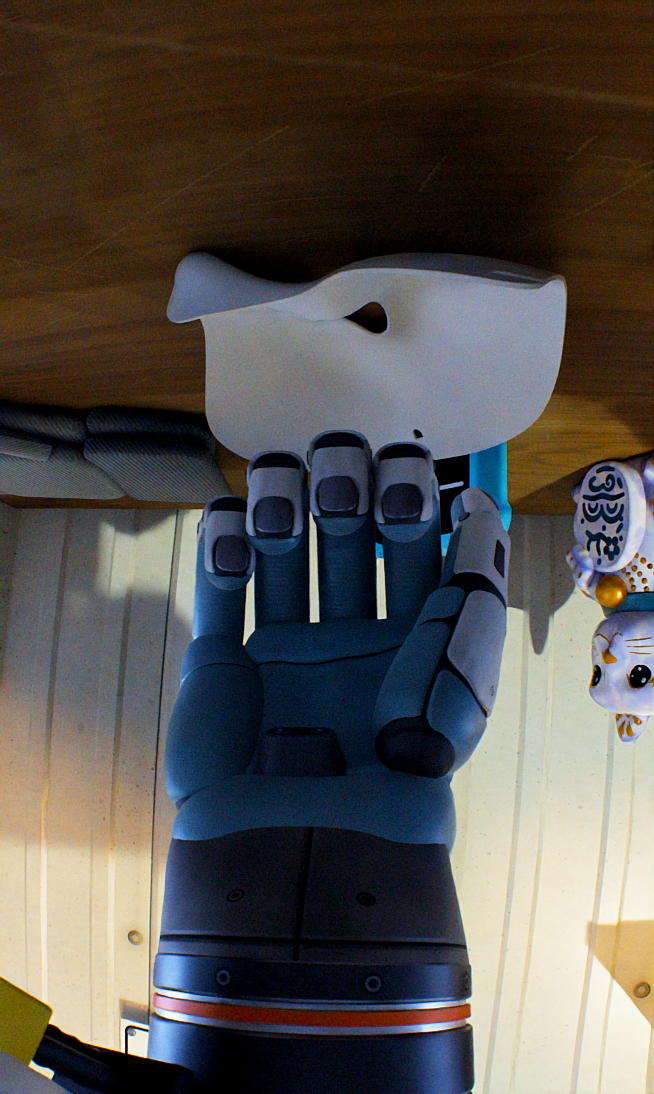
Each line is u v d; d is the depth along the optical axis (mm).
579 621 536
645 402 303
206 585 186
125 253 214
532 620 540
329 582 195
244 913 102
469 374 256
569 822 504
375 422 300
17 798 596
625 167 154
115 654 602
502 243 197
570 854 498
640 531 365
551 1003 471
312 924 97
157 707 588
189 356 293
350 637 180
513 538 560
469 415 273
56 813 586
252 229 200
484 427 275
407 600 190
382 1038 85
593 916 482
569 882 493
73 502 590
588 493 402
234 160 167
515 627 545
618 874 483
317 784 133
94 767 587
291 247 209
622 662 364
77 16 117
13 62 128
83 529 638
